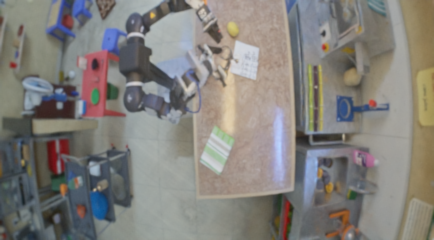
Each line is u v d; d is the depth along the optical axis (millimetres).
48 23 1375
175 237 1848
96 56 1387
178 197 1847
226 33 1067
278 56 1067
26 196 918
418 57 443
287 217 1424
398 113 624
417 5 383
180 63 1375
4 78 751
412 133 509
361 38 643
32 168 1005
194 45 1070
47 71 1558
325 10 913
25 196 902
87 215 1023
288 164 1067
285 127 1067
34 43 1209
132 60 605
